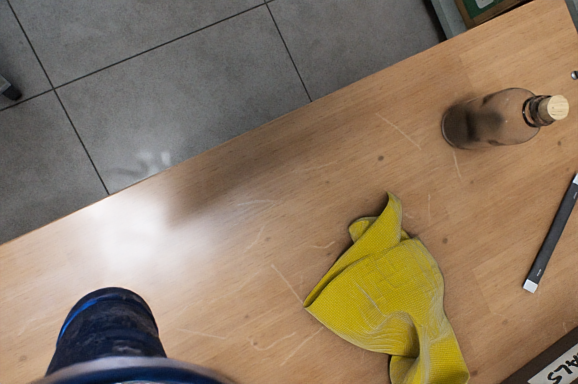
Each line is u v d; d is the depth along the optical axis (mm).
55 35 1111
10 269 299
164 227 319
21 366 301
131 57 1150
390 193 347
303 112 339
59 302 306
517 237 378
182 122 1176
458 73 365
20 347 301
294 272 339
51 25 1109
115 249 313
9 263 299
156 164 1164
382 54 1289
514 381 370
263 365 335
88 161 1130
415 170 358
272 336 336
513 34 375
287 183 337
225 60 1197
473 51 368
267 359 336
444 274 365
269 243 335
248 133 331
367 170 350
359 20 1273
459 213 367
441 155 363
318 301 325
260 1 1215
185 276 323
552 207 385
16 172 1097
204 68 1186
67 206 1121
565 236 388
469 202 369
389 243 325
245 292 332
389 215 330
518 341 380
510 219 377
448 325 335
